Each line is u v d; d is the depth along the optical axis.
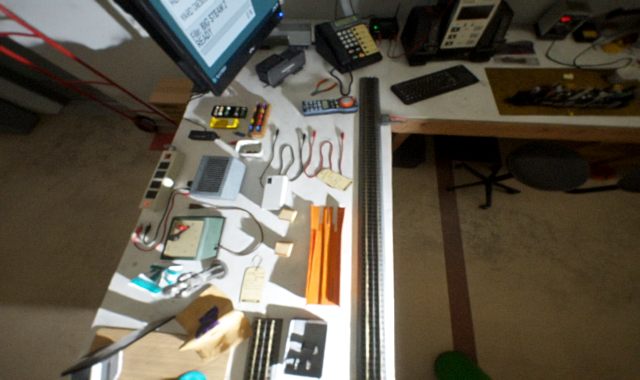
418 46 0.658
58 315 1.247
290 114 0.655
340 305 0.432
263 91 0.693
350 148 0.606
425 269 1.298
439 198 1.464
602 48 0.729
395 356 1.140
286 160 0.596
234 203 0.552
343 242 0.509
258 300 0.465
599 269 1.277
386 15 0.795
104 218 1.461
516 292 1.241
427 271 1.293
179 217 0.453
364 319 0.442
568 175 0.961
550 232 1.364
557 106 0.642
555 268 1.284
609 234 1.351
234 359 0.428
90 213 1.477
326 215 0.527
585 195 1.450
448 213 1.423
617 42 0.693
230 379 0.416
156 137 1.694
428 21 0.619
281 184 0.536
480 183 1.369
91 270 1.337
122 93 1.435
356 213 0.535
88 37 0.986
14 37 1.014
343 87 0.692
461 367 1.008
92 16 0.878
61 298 1.281
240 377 0.417
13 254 1.384
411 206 1.447
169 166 0.557
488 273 1.282
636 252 1.308
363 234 0.507
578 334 1.160
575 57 0.720
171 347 0.434
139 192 1.528
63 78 1.562
